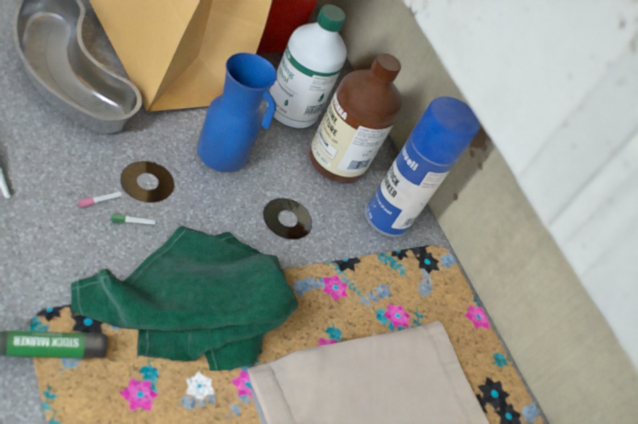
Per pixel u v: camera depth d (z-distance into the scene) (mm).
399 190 937
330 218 983
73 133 932
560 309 867
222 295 794
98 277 793
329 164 1002
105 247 848
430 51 1021
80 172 900
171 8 910
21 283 790
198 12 902
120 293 764
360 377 837
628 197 406
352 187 1030
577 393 858
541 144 457
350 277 931
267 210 956
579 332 845
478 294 990
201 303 786
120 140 949
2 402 711
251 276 818
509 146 481
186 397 769
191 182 945
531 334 912
